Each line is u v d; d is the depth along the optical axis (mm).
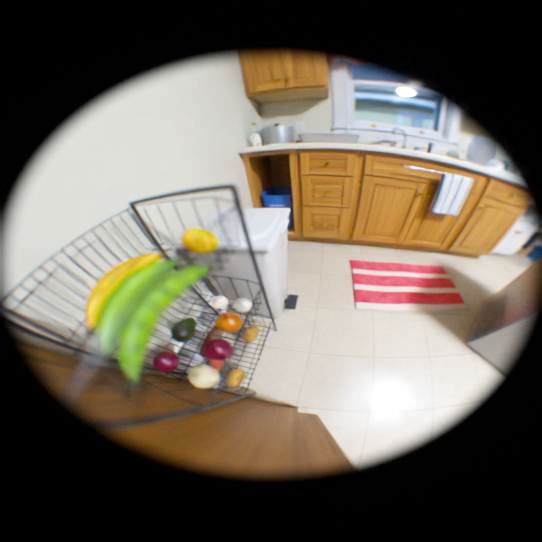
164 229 489
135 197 358
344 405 459
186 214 574
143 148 316
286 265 762
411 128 756
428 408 344
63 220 201
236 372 525
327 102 760
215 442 126
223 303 512
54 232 188
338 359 641
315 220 1138
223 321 423
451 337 578
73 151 163
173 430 127
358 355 639
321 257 1233
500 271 819
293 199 1059
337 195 943
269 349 726
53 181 156
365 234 1128
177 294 218
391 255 1170
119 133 232
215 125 550
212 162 631
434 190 699
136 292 221
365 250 1250
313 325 808
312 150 757
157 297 193
